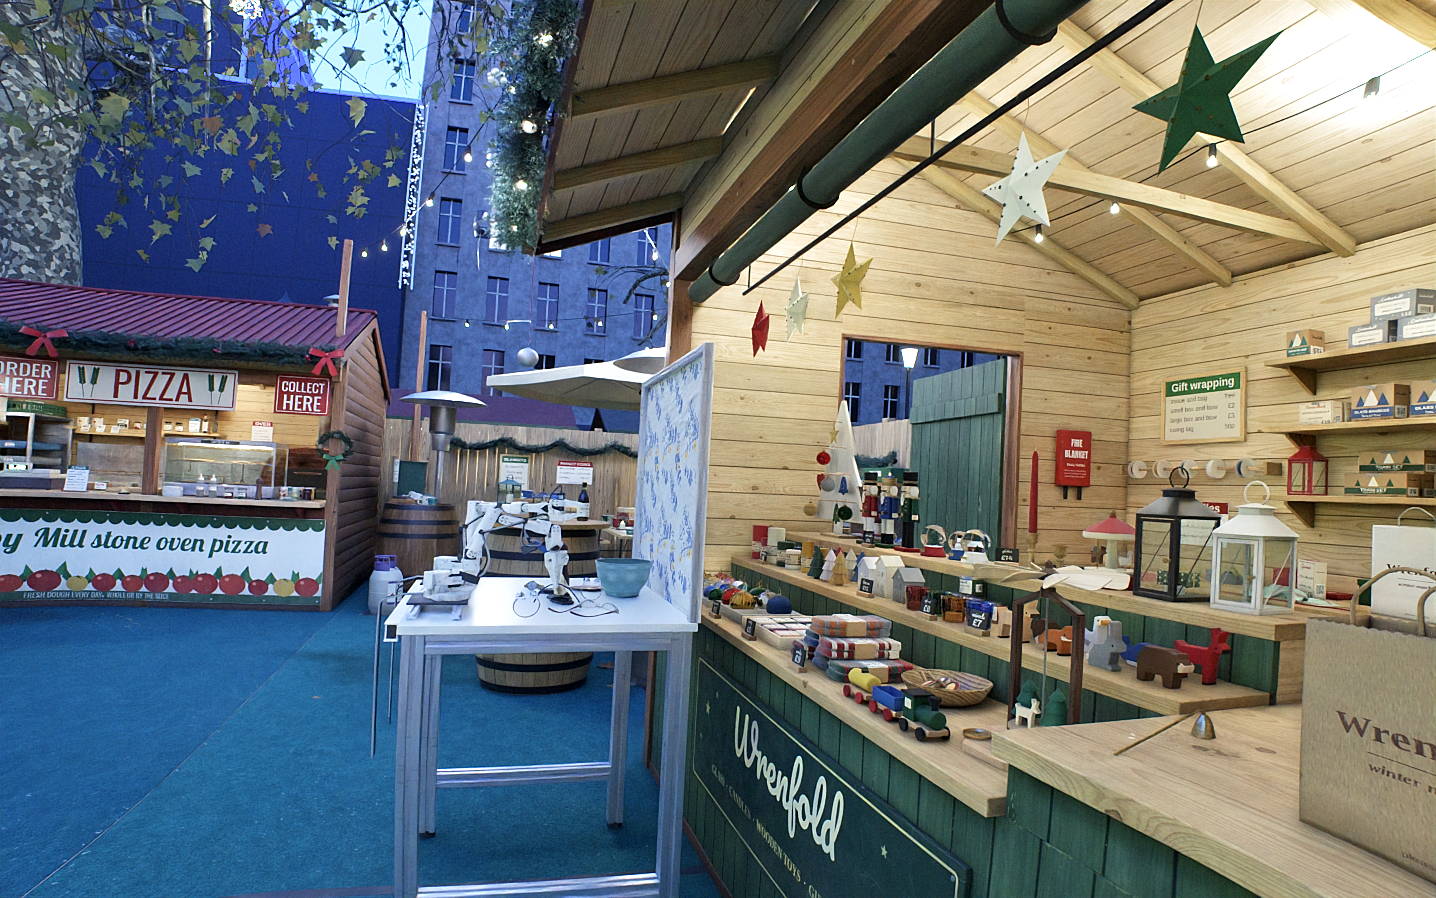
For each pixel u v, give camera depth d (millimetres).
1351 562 2796
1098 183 2545
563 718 3786
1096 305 3888
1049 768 942
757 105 2346
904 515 2500
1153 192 2613
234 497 6373
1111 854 868
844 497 3081
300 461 7896
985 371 3958
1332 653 736
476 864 2283
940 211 3644
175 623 5406
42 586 5716
